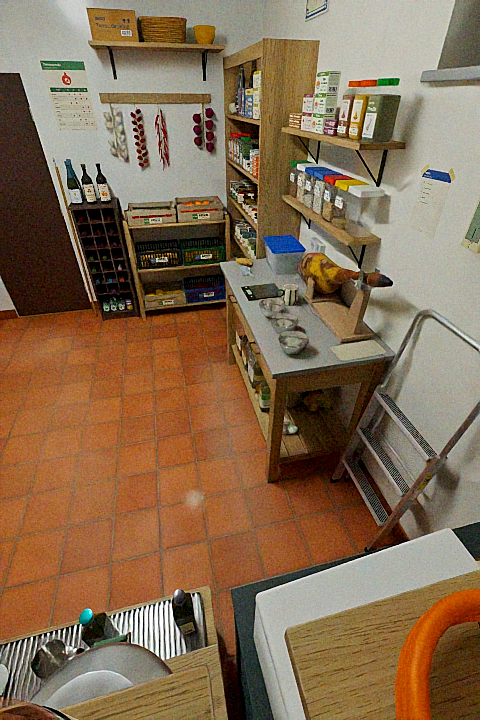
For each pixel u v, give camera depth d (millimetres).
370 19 1405
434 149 1181
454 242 1154
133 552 1686
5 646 1044
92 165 2843
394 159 1382
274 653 502
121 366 2849
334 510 1862
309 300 1868
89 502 1893
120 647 579
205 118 2830
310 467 2078
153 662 563
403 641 278
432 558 606
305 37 1956
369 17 1409
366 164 1567
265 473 2005
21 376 2742
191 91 2702
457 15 1053
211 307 3656
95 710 198
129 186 2998
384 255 1531
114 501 1898
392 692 254
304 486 1976
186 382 2693
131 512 1848
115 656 563
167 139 2856
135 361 2904
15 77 2432
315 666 266
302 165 1922
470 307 1128
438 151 1166
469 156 1056
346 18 1560
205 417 2399
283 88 1893
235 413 2431
